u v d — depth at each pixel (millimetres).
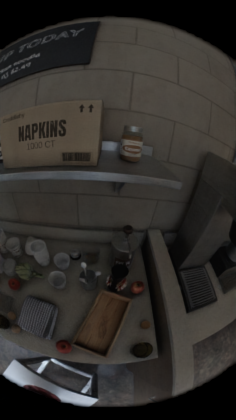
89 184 627
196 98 354
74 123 253
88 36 148
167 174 335
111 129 482
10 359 331
